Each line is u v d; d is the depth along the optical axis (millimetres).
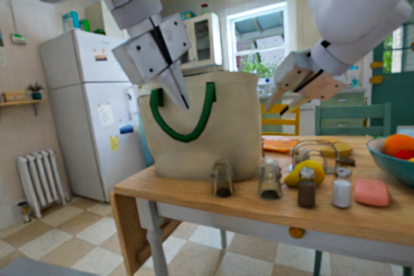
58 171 2256
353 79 2314
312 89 425
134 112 2379
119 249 1439
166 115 648
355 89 2274
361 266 1105
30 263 365
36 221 1880
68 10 2323
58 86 2027
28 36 1975
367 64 2636
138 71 305
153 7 291
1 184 1780
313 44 2609
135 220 771
